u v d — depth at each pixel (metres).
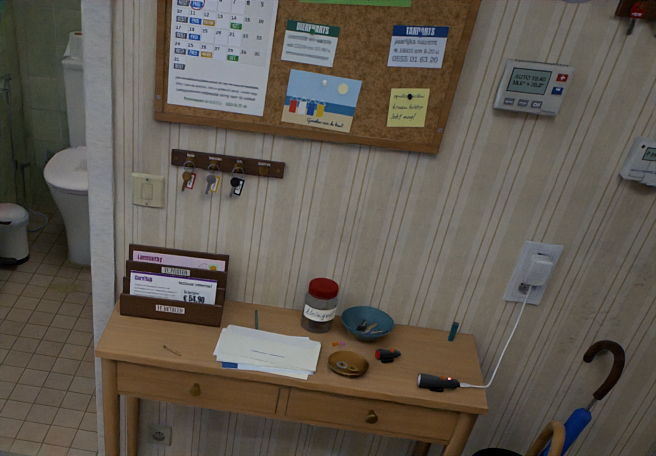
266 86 1.540
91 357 3.042
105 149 1.689
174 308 1.778
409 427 1.713
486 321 1.826
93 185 1.752
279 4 1.438
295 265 1.813
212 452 2.282
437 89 1.490
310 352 1.719
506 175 1.588
